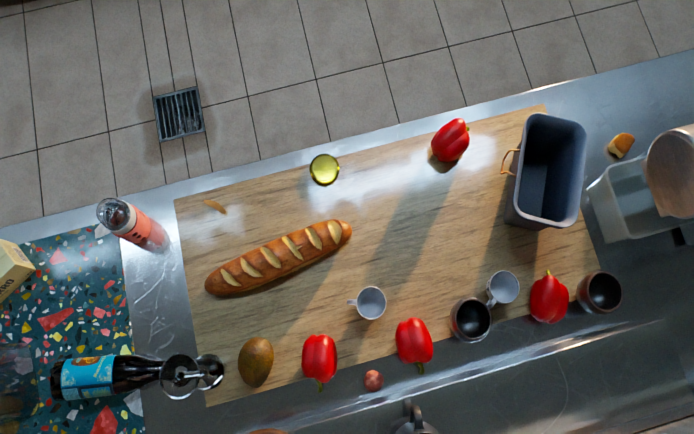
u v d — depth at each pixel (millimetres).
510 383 898
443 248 1074
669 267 1070
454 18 2202
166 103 2099
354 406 959
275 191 1098
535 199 1096
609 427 884
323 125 2083
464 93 2122
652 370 906
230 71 2134
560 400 893
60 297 1040
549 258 1071
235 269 1011
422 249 1073
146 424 989
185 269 1058
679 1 2234
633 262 1072
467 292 1053
